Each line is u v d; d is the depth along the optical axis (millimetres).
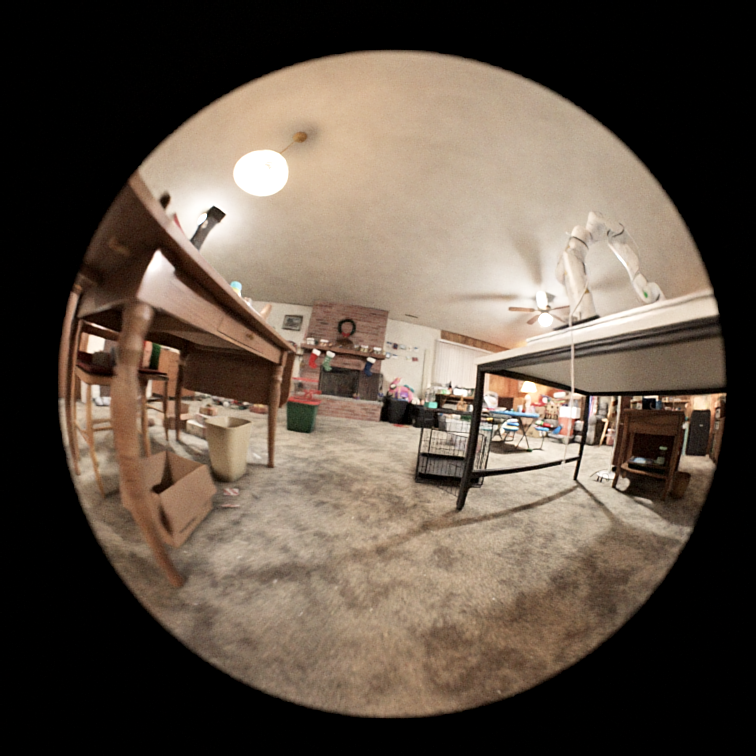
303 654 108
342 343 4274
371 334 4450
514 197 1134
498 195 1184
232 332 534
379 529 696
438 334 5283
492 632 182
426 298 3693
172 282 214
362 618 261
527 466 996
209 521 421
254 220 1629
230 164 670
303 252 2467
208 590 160
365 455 1740
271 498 745
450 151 843
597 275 1572
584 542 417
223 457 718
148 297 149
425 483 1242
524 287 2584
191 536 302
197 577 176
